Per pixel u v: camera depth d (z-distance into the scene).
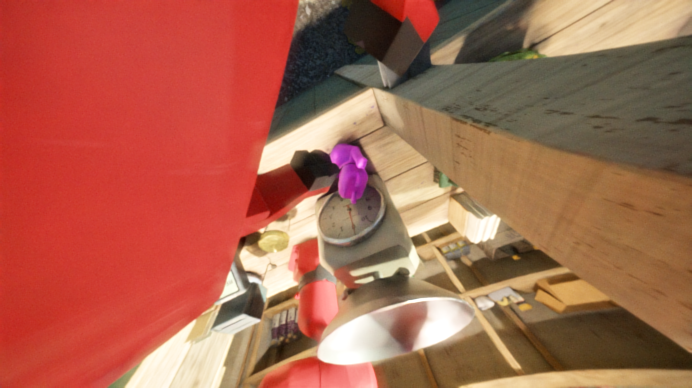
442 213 0.641
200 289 0.059
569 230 0.108
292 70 1.055
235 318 0.410
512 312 1.381
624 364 1.184
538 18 0.349
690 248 0.078
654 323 0.103
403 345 0.374
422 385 1.343
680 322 0.094
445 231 1.986
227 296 0.435
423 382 1.350
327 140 0.411
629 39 0.403
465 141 0.153
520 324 1.334
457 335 1.428
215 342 0.833
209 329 0.657
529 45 0.371
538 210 0.119
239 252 0.499
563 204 0.103
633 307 0.105
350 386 0.359
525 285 1.310
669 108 0.089
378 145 0.440
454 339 1.421
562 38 0.376
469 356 1.344
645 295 0.098
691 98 0.089
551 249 0.126
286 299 2.231
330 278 0.524
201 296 0.064
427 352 1.431
